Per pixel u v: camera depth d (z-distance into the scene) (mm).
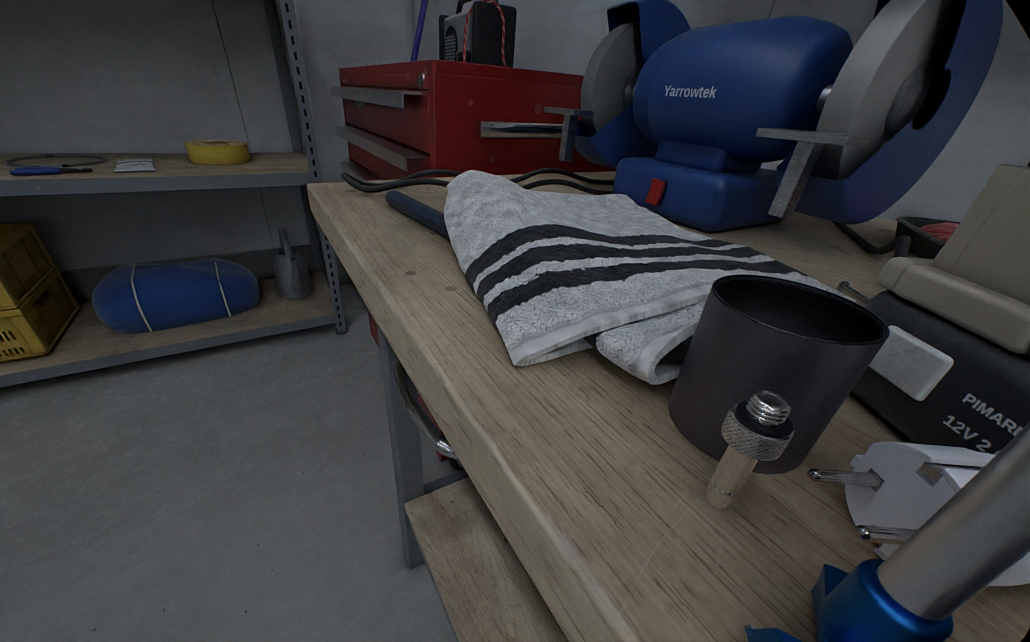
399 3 1726
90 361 1340
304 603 835
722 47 375
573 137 517
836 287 304
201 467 1110
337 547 940
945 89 338
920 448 109
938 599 67
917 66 297
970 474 101
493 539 721
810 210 347
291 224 1936
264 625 798
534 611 623
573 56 1004
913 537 70
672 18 481
